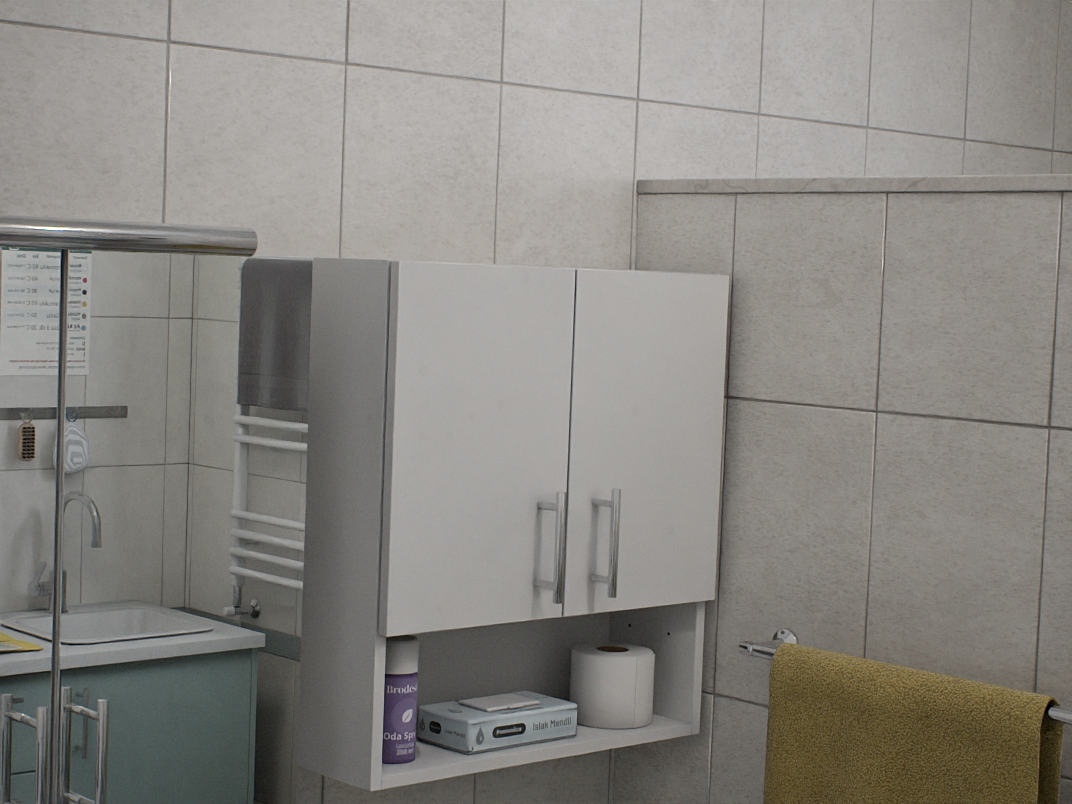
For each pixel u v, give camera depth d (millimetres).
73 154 2278
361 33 2530
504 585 2490
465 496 2437
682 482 2688
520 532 2501
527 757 2564
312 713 2480
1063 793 2378
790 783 2564
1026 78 3475
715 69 2960
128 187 2328
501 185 2703
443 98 2626
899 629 2550
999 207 2430
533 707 2611
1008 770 2327
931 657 2514
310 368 2471
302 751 2496
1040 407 2392
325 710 2460
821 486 2638
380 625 2381
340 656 2436
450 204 2646
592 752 2897
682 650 2774
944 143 3336
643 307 2615
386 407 2366
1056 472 2378
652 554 2660
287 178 2472
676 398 2668
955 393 2481
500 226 2707
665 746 2852
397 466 2364
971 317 2462
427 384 2385
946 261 2487
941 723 2393
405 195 2596
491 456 2460
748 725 2738
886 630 2565
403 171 2591
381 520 2379
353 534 2414
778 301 2686
